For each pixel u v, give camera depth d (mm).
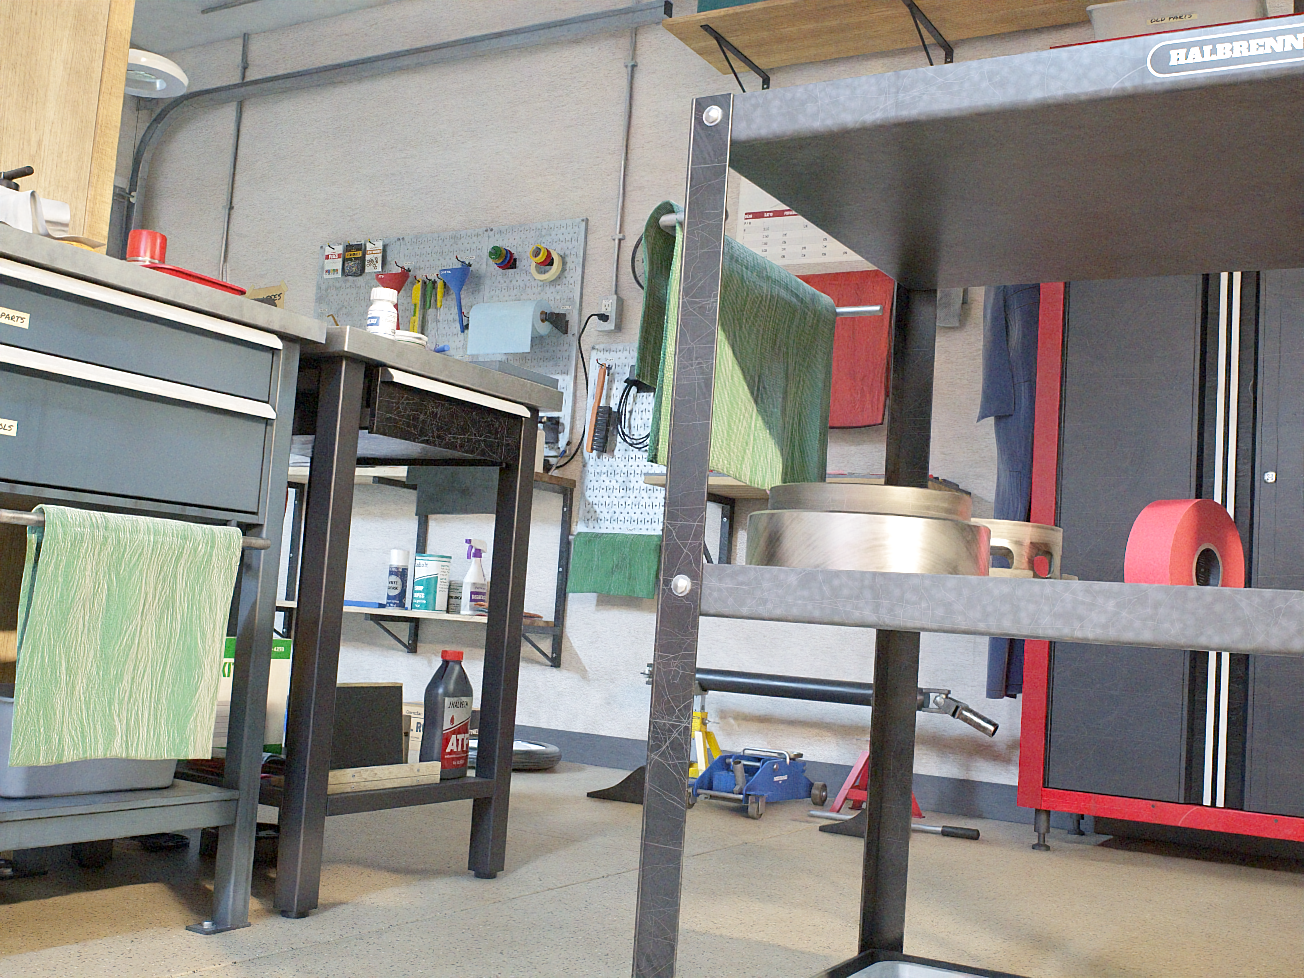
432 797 2344
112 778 1881
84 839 1777
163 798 1880
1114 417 3286
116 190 5729
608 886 2505
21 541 2298
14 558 2287
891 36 4042
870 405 3998
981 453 3923
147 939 1897
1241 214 1043
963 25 3932
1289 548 3059
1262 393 3126
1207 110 847
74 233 2378
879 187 1044
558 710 4544
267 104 5585
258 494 2020
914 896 2607
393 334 2228
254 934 1971
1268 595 761
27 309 1689
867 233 1168
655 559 4303
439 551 4871
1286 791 3006
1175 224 1080
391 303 2233
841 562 913
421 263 5042
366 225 5228
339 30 5424
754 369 1172
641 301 4562
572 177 4764
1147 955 2228
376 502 5045
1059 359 3367
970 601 846
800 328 1250
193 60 5851
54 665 1639
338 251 5223
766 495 4113
